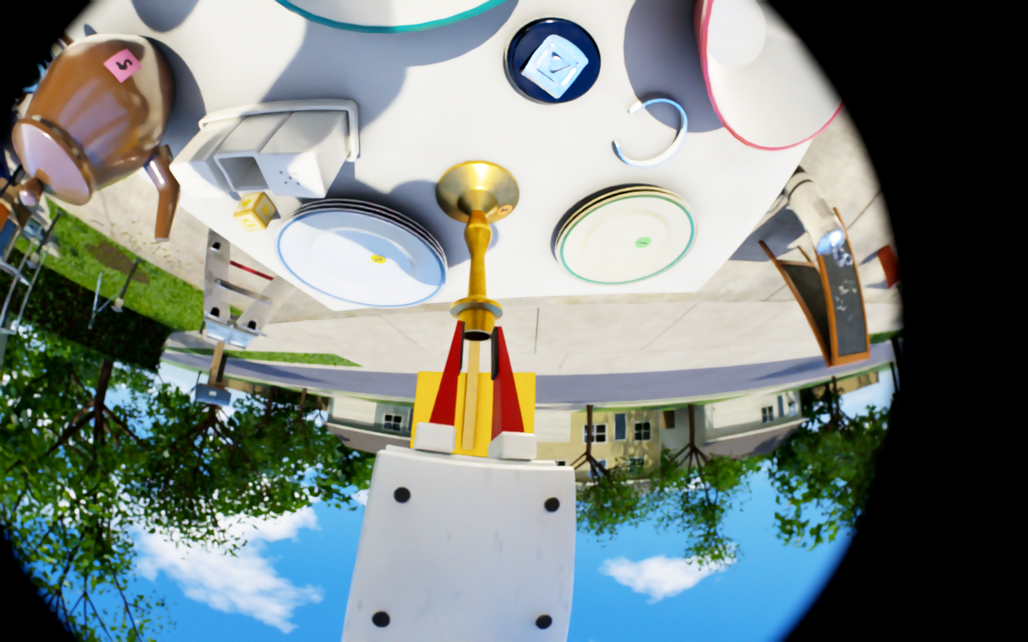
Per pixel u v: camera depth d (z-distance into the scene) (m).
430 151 0.193
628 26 0.061
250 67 0.105
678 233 0.196
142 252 1.520
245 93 0.126
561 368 4.011
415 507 0.077
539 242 0.290
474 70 0.121
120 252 1.478
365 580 0.060
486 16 0.083
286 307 2.597
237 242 0.329
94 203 0.817
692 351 2.597
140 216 1.083
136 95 0.059
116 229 1.150
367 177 0.225
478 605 0.056
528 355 3.430
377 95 0.144
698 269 0.256
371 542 0.068
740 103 0.050
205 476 5.268
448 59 0.115
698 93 0.077
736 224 0.162
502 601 0.056
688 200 0.169
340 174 0.221
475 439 0.846
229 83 0.113
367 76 0.129
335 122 0.141
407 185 0.233
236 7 0.057
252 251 0.353
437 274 0.333
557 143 0.165
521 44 0.092
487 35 0.095
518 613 0.053
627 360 3.263
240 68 0.104
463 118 0.160
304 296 2.286
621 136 0.140
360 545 0.067
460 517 0.076
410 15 0.064
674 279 0.294
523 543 0.070
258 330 0.776
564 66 0.098
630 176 0.172
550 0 0.064
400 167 0.212
